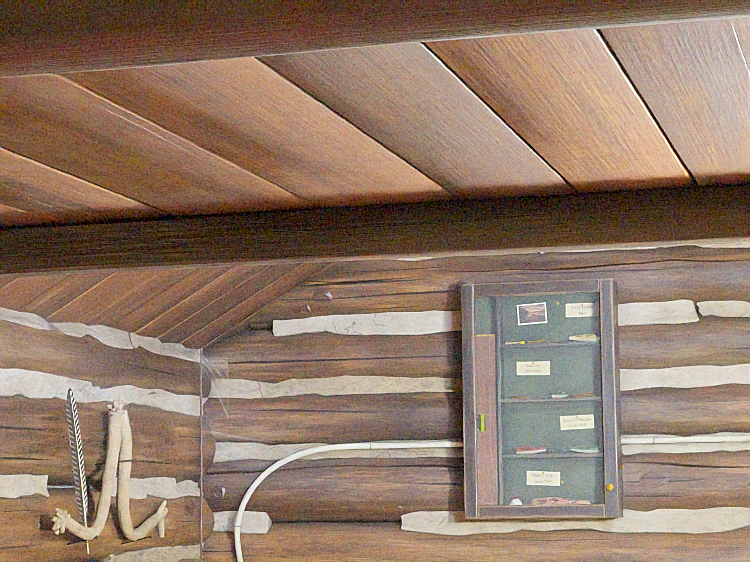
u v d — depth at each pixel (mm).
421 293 4740
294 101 1586
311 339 4826
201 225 2181
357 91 1549
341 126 1691
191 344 4800
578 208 2055
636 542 4519
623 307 4609
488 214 2083
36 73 1081
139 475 4448
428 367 4721
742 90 1562
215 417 4860
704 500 4487
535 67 1471
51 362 3967
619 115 1656
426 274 4744
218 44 1031
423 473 4686
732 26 1351
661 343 4556
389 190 2035
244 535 4820
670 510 4518
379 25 1002
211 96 1563
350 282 4804
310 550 4743
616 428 4468
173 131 1719
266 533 4808
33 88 1529
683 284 4557
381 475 4715
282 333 4855
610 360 4490
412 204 2111
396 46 1398
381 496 4708
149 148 1789
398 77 1500
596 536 4558
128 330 4410
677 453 4534
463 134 1732
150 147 1784
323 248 2134
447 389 4713
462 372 4591
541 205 2067
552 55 1432
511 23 989
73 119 1652
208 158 1843
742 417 4480
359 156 1837
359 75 1491
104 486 4097
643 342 4569
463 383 4586
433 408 4697
